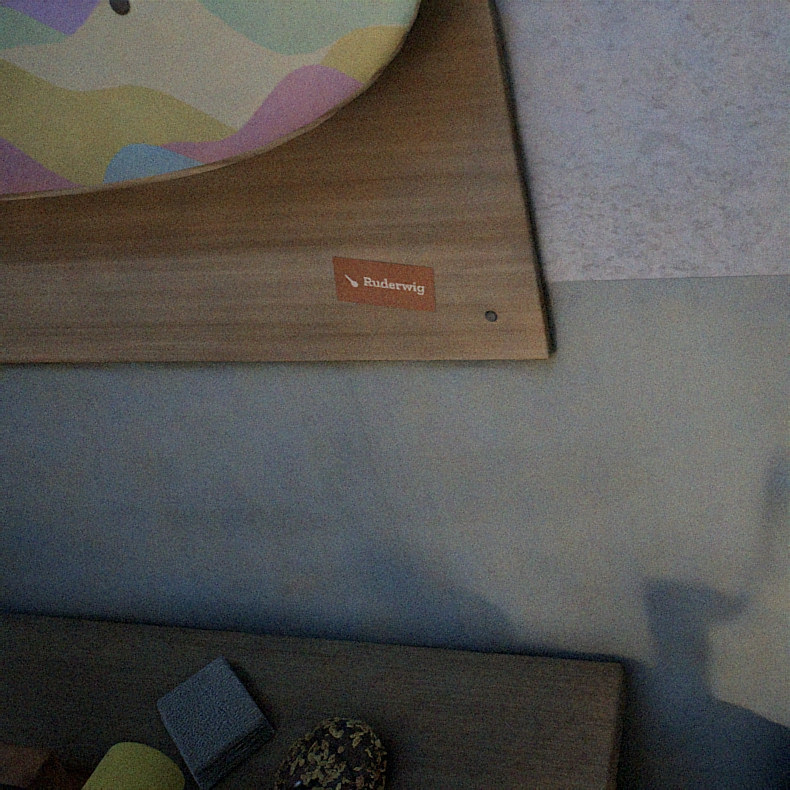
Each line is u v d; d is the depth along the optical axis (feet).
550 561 2.347
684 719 2.536
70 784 2.156
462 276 1.925
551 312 1.974
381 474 2.326
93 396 2.417
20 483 2.665
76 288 2.181
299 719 2.407
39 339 2.293
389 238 1.919
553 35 1.678
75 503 2.655
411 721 2.352
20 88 1.672
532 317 1.938
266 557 2.587
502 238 1.859
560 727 2.274
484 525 2.335
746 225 1.779
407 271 1.947
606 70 1.689
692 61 1.647
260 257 2.017
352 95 1.572
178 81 1.594
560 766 2.174
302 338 2.105
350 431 2.276
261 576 2.633
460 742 2.274
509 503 2.278
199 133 1.645
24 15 1.591
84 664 2.701
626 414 2.064
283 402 2.277
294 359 2.141
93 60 1.607
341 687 2.487
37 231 2.120
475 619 2.522
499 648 2.560
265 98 1.582
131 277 2.127
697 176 1.752
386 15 1.484
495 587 2.440
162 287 2.121
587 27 1.658
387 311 2.013
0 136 1.742
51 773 2.097
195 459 2.450
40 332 2.280
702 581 2.265
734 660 2.378
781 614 2.262
